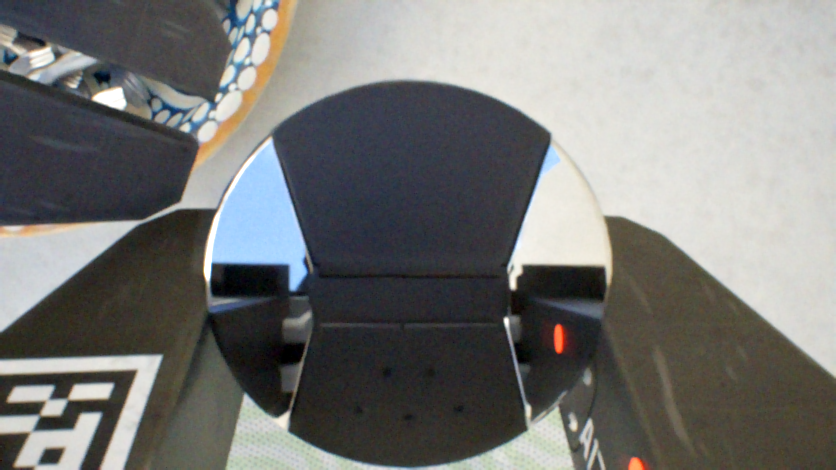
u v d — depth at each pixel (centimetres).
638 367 7.7
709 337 8.2
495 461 23.9
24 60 22.7
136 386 7.1
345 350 8.3
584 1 24.0
